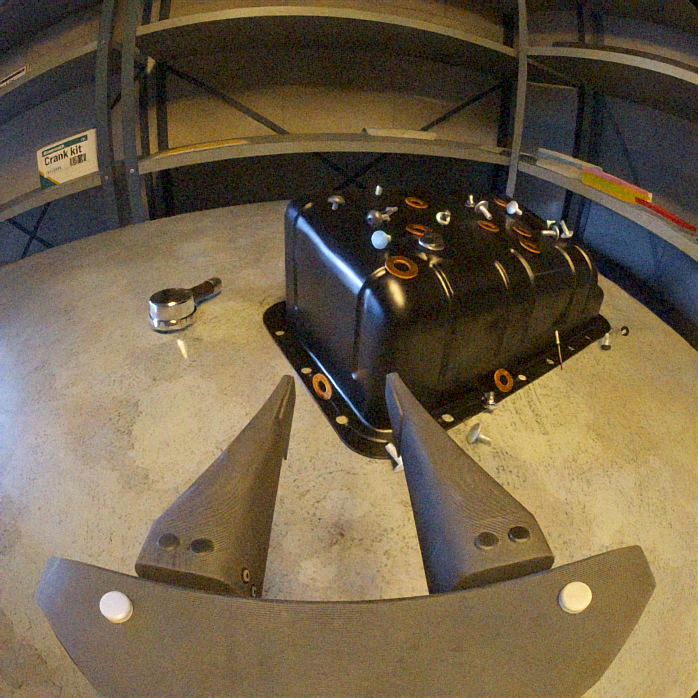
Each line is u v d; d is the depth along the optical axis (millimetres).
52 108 772
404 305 210
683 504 174
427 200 325
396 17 632
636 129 732
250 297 414
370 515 205
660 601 116
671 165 652
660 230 508
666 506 179
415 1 917
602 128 869
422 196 330
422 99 1228
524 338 294
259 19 587
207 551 54
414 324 213
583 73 640
